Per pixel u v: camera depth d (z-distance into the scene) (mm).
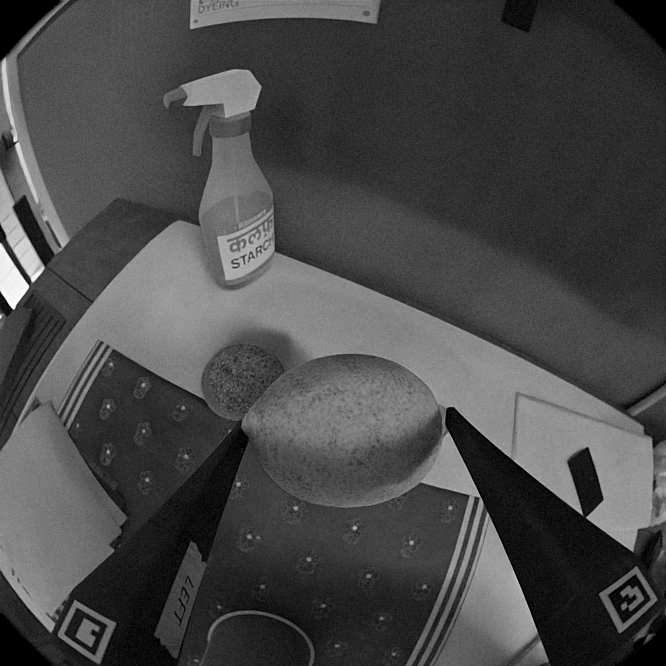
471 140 224
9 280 1083
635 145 130
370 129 257
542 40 111
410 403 126
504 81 163
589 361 346
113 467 217
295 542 214
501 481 81
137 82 259
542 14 87
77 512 170
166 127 323
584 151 171
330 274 371
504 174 235
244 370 251
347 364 134
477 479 99
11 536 119
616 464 266
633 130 121
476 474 101
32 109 306
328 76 221
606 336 301
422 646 162
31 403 221
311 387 123
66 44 163
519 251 290
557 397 316
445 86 192
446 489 250
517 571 60
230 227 262
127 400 254
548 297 313
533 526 59
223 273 309
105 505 189
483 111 196
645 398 317
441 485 252
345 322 333
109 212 443
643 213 171
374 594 194
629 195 170
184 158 364
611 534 214
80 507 174
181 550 62
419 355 322
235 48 210
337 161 301
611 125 134
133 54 215
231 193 241
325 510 232
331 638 166
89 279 359
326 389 122
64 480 182
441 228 316
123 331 292
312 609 182
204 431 253
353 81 219
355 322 334
